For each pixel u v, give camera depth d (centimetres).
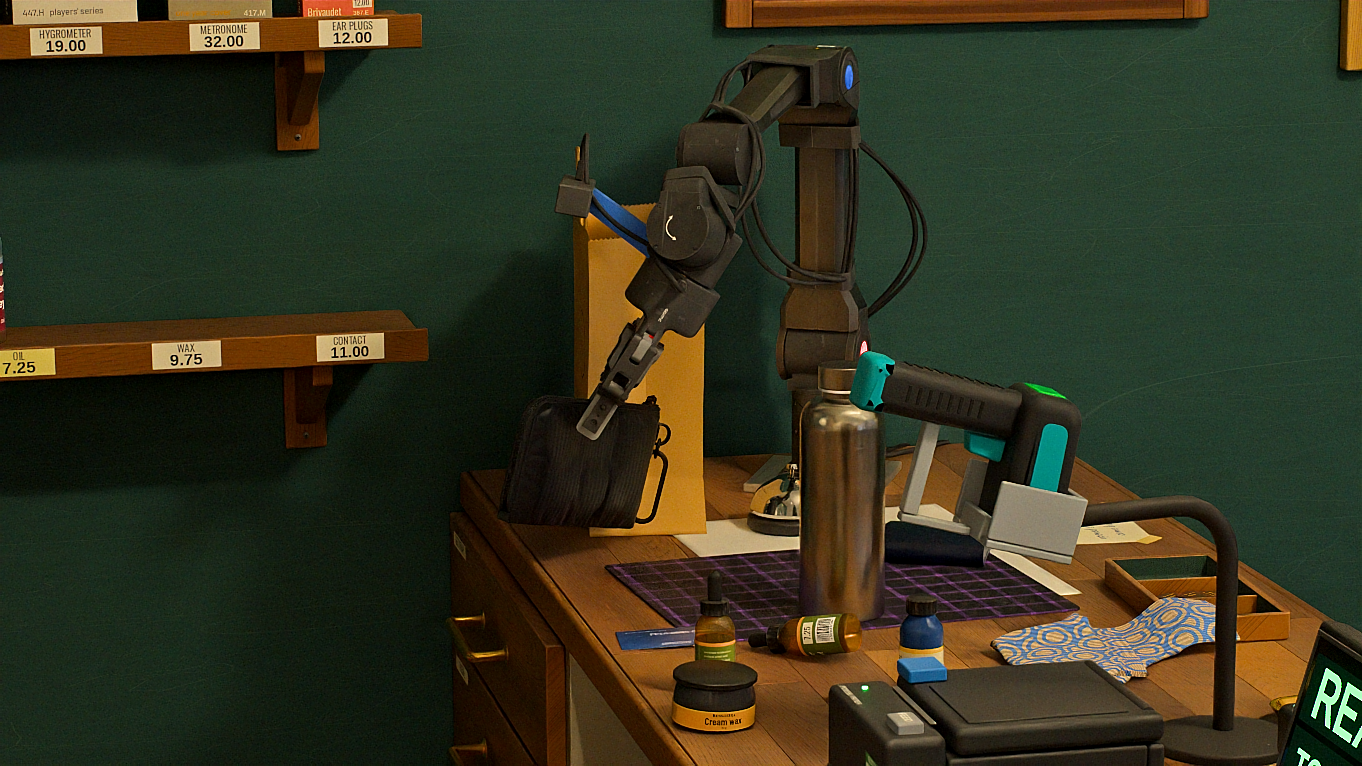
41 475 348.6
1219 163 370.3
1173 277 371.6
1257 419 376.9
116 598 352.7
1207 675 283.3
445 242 353.3
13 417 346.9
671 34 354.4
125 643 353.8
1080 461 360.5
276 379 352.1
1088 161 367.0
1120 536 328.7
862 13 356.2
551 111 353.2
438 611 360.5
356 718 360.7
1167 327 372.6
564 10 351.5
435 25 348.9
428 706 362.2
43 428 347.8
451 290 354.4
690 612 302.4
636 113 355.2
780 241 361.1
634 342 309.7
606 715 308.5
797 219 346.0
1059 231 367.8
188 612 354.6
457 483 358.4
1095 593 308.8
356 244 351.3
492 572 333.2
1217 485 377.4
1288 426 377.9
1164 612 292.6
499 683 332.2
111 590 352.4
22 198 343.0
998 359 369.0
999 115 363.9
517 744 324.0
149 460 350.8
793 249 361.6
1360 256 376.0
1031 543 253.6
